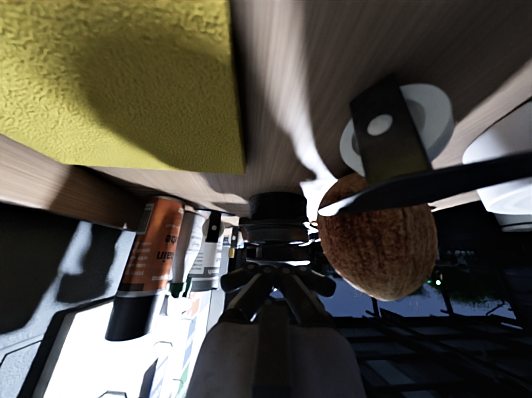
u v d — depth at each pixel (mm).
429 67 88
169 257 268
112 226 252
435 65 87
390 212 131
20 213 168
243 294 120
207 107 97
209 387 74
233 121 106
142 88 87
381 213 134
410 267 125
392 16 70
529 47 78
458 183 65
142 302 227
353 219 144
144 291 231
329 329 88
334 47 80
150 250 248
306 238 251
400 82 95
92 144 132
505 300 16960
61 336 208
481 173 57
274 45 80
